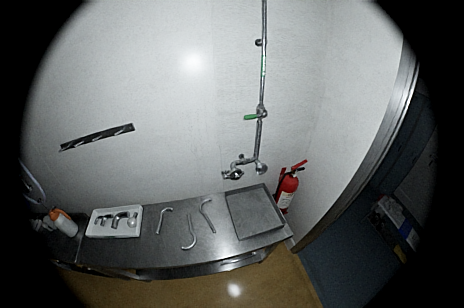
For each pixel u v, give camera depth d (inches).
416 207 40.95
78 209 28.40
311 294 32.86
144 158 25.89
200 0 12.84
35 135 13.21
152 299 32.43
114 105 18.38
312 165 34.64
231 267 38.42
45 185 19.86
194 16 14.25
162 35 14.79
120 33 12.38
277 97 25.52
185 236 25.01
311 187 35.94
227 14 15.01
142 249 21.71
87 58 12.27
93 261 16.80
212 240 24.53
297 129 31.63
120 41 13.12
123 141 22.49
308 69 23.06
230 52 18.87
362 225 51.09
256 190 34.33
